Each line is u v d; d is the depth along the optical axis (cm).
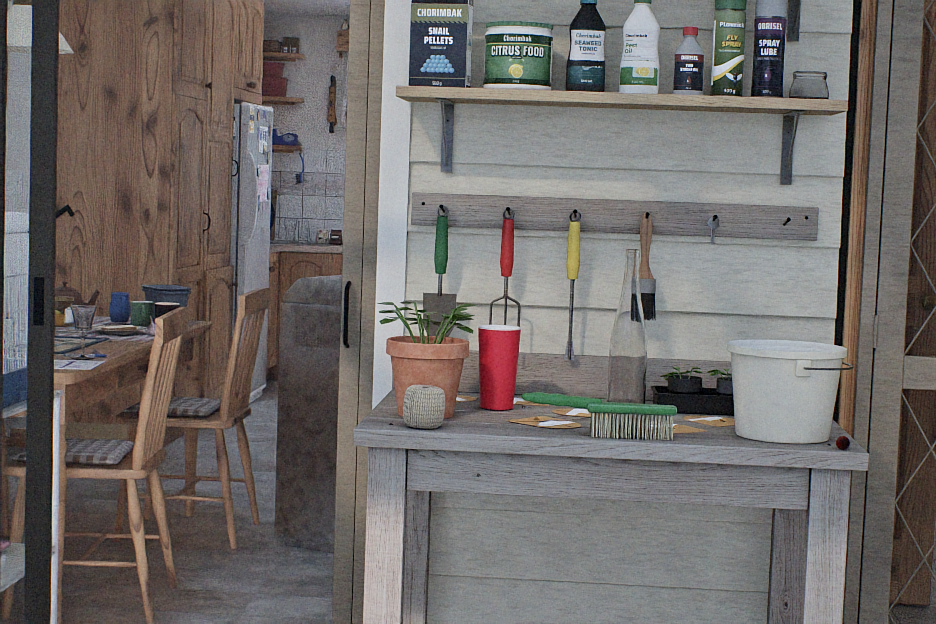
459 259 339.8
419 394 285.1
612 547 342.1
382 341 341.0
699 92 321.0
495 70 319.7
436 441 283.3
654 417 285.7
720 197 334.5
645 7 319.3
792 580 331.4
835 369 282.8
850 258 333.1
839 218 332.7
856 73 331.7
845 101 310.5
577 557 342.6
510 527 343.7
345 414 349.7
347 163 345.2
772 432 285.3
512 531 343.6
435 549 344.8
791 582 331.4
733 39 319.3
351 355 348.5
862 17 329.0
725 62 319.7
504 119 336.7
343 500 351.2
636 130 334.7
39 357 359.6
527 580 344.6
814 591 283.0
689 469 284.1
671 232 332.9
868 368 331.1
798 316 334.7
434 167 338.9
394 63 336.1
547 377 337.1
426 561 336.9
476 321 340.7
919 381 330.7
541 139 336.1
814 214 330.4
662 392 329.9
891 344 330.6
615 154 335.0
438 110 337.8
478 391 338.4
